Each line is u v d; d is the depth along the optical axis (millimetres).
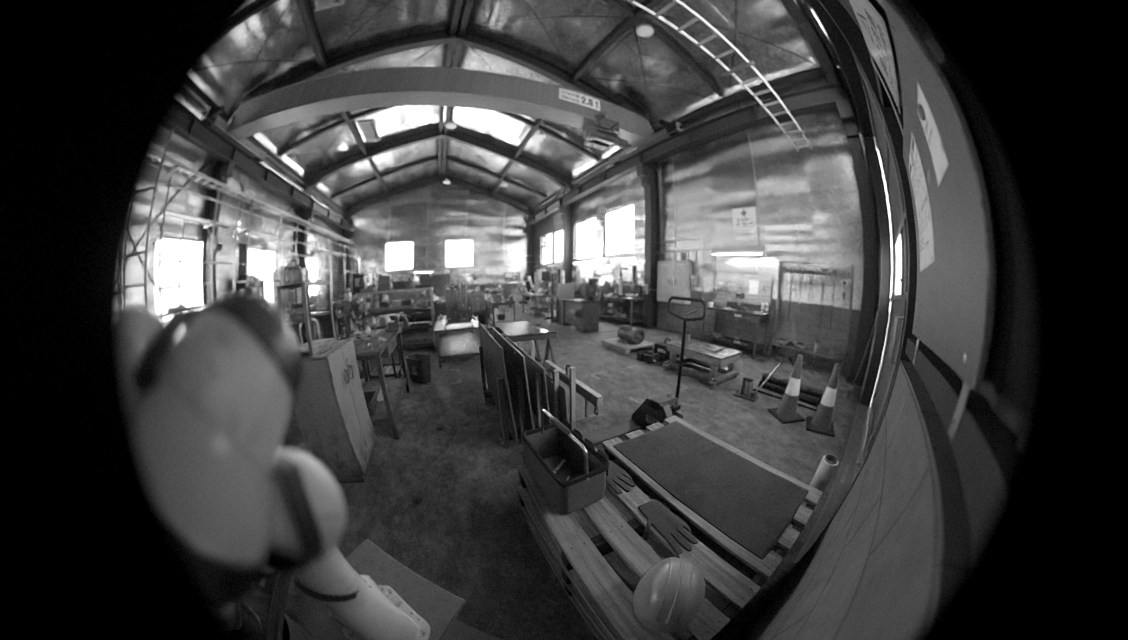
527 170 11471
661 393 3137
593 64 4488
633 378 3667
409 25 2406
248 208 2788
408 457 1713
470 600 711
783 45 1957
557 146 8934
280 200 4364
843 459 1329
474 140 8989
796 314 3940
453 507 1310
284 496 76
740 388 3126
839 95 1663
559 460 1273
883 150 1070
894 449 264
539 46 4041
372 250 12149
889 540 97
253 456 54
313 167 5466
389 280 4343
